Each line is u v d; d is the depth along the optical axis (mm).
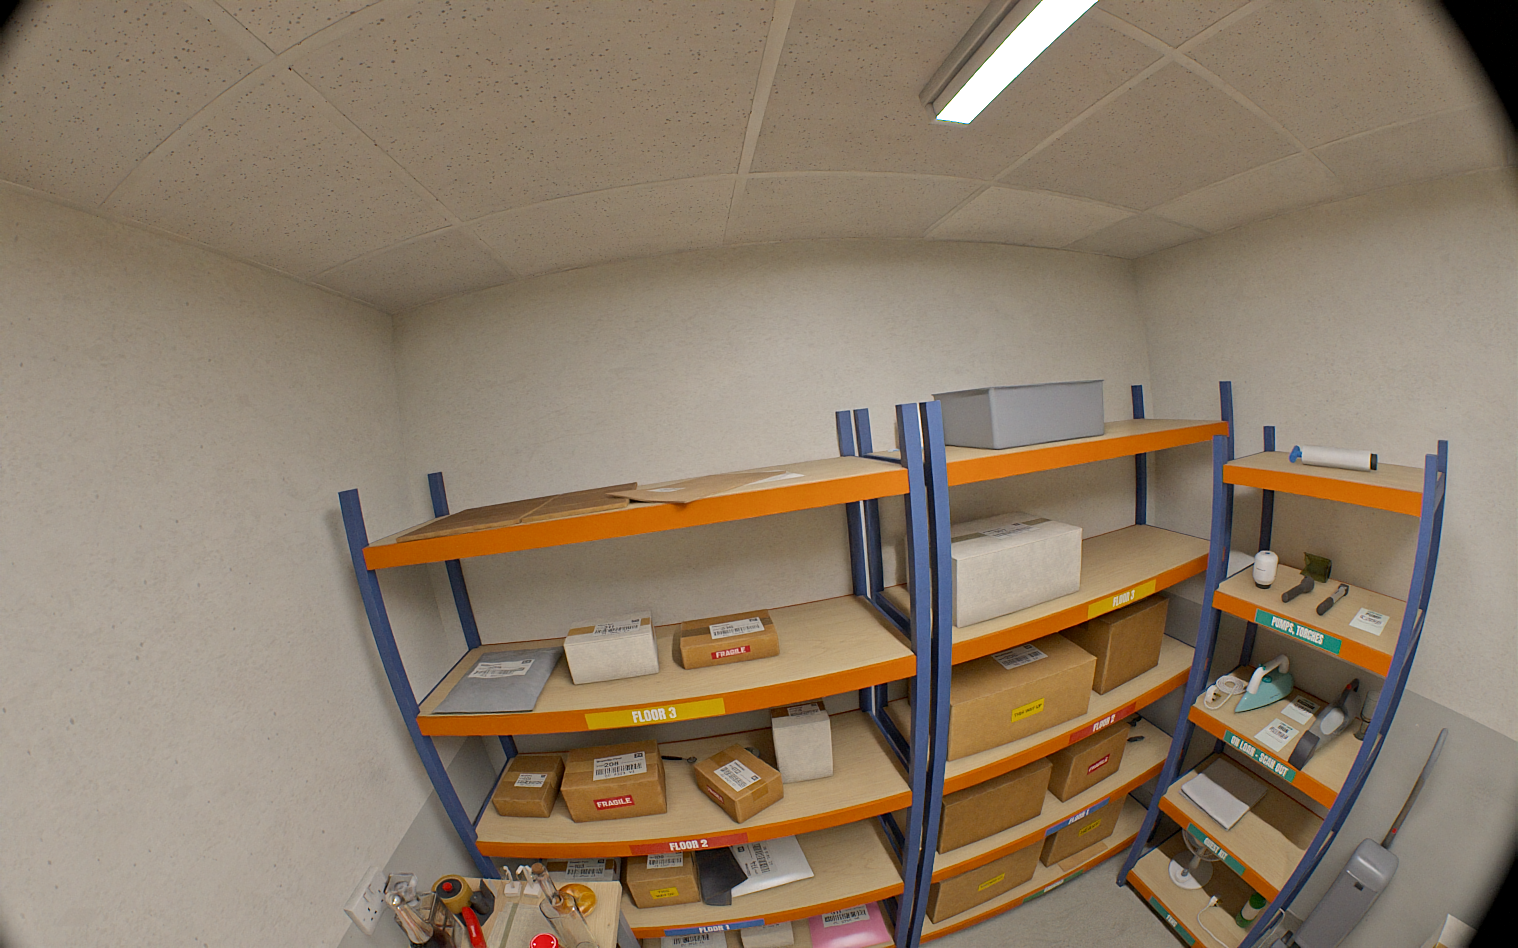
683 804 1162
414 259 925
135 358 364
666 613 1421
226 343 584
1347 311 552
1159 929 856
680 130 680
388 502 1174
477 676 1083
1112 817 1300
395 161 546
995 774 1091
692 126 673
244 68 217
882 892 1122
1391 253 330
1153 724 1418
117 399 333
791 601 1449
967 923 1204
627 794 1103
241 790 456
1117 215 1008
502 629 1385
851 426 1360
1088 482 1498
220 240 493
